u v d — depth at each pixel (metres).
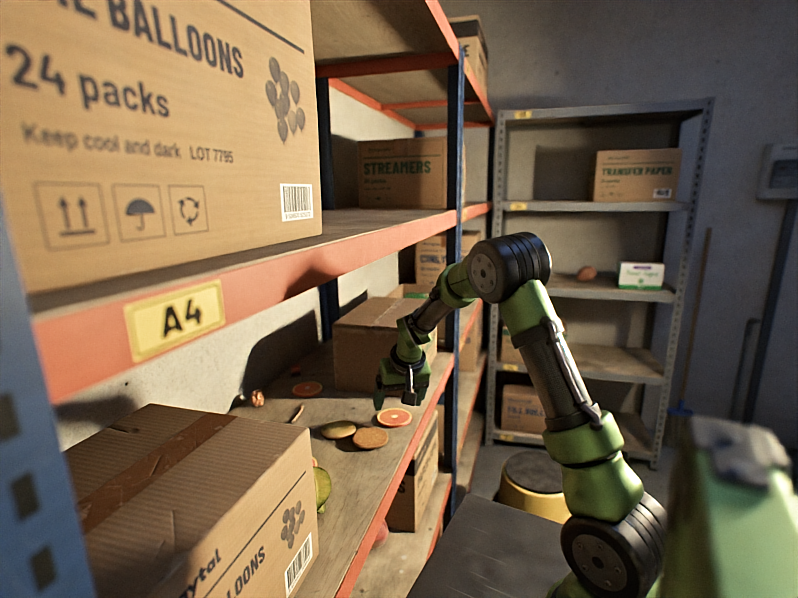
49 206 0.234
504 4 2.353
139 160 0.286
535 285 0.467
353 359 1.065
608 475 0.419
